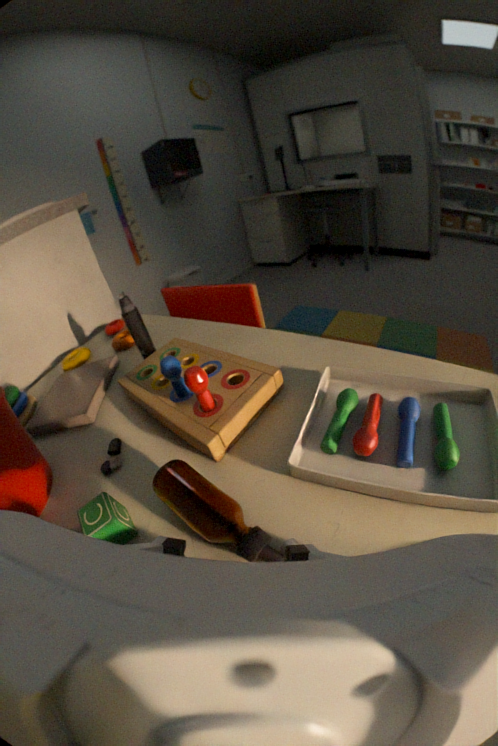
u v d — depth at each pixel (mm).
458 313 1252
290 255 2357
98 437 292
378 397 233
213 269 2216
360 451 196
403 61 848
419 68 909
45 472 232
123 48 675
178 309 640
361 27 792
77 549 55
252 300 508
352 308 1503
